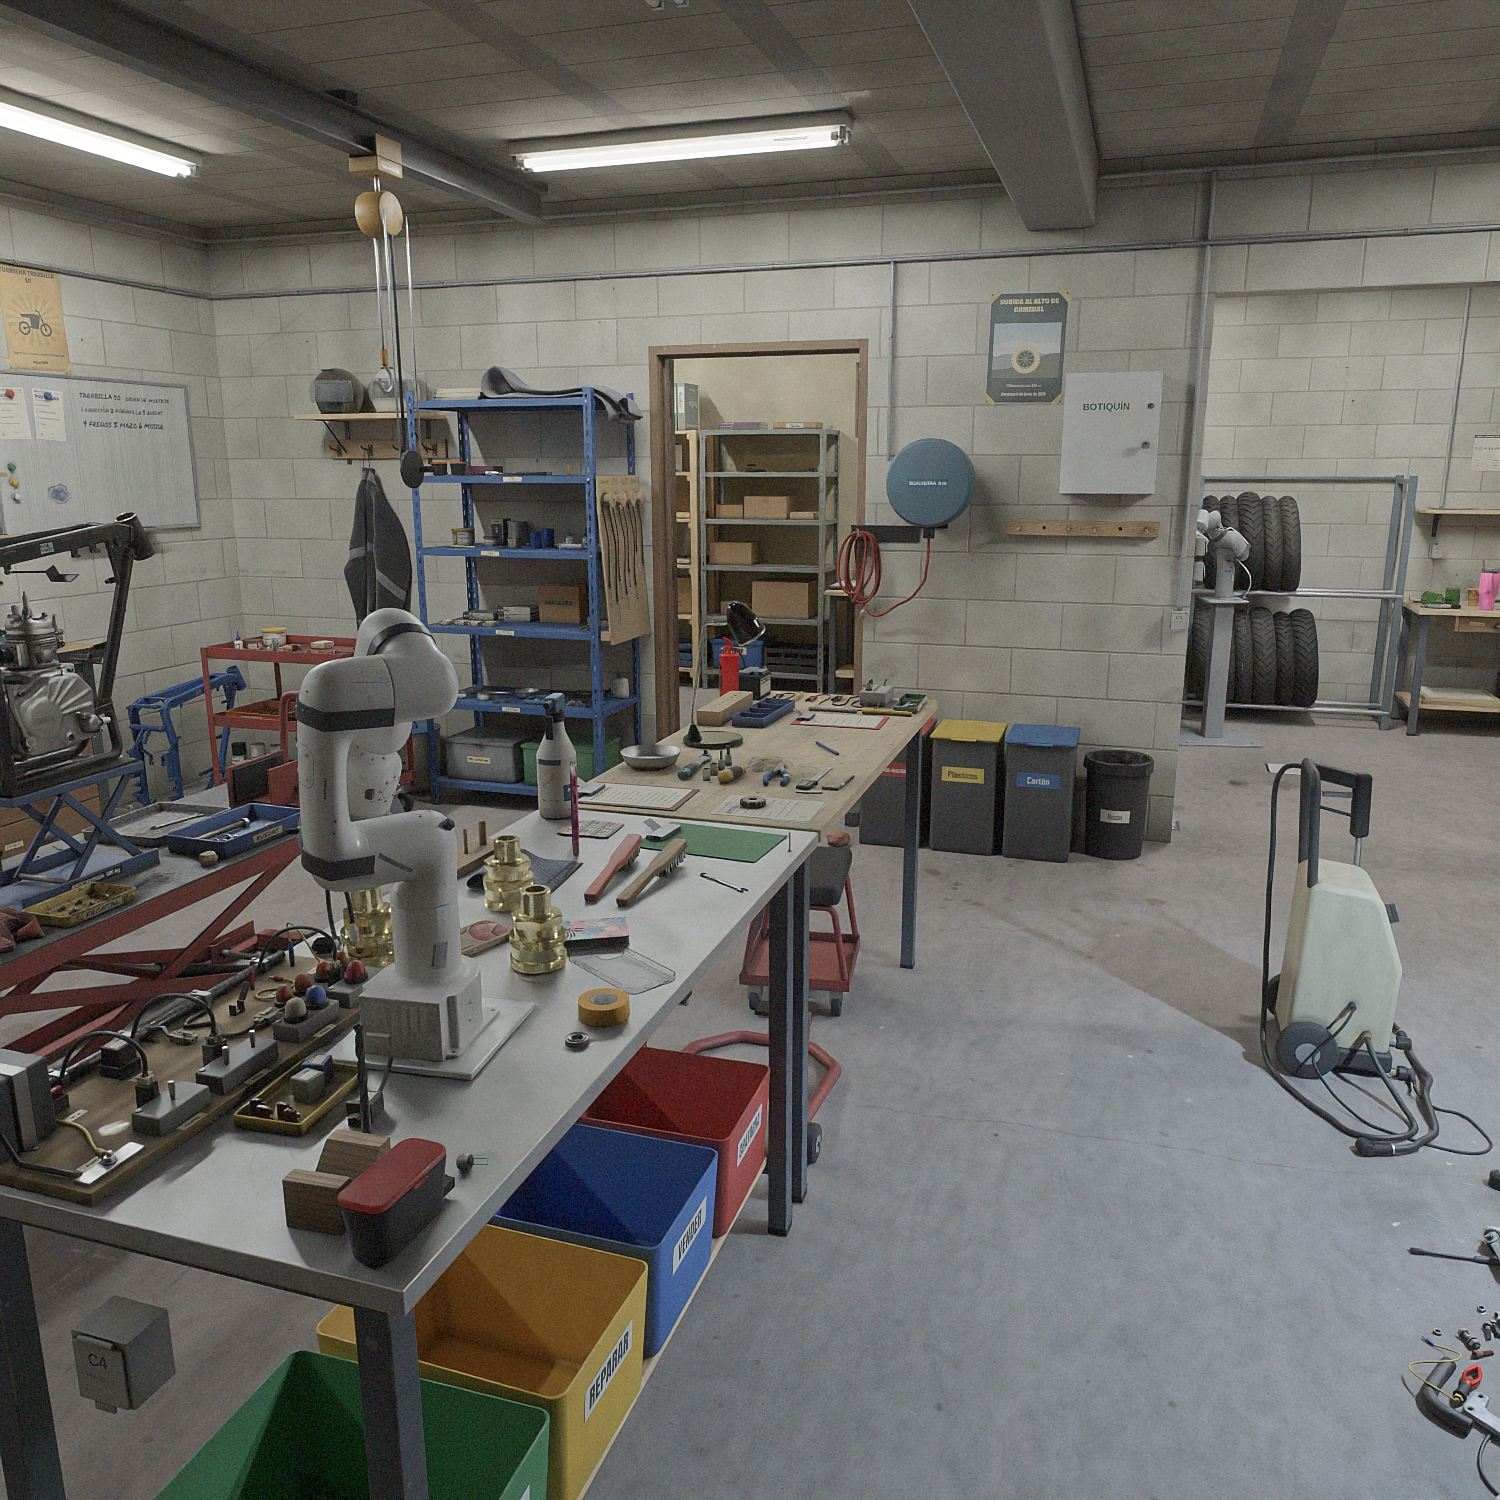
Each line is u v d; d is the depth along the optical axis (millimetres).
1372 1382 2065
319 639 5445
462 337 5530
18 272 4900
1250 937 4013
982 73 2794
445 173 4296
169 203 5259
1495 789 5840
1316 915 3042
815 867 3478
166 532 5735
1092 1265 2368
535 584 5689
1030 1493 1843
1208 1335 2177
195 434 5867
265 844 3247
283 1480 1589
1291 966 3162
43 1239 2453
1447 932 4053
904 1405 2016
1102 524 4796
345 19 3102
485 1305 1898
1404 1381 2067
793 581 8260
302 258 5700
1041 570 4943
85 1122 1267
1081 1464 1896
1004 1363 2110
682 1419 1987
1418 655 6896
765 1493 1843
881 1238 2452
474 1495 1560
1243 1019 3419
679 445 8482
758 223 4997
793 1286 2309
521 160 4288
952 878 4592
